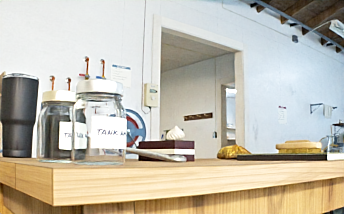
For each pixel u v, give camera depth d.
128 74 3.034
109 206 0.377
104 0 2.891
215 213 0.521
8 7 2.311
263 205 0.602
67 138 0.449
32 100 0.811
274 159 0.712
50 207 0.501
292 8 4.611
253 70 4.247
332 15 4.794
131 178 0.342
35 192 0.325
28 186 0.346
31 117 0.809
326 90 5.600
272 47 4.568
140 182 0.349
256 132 4.217
